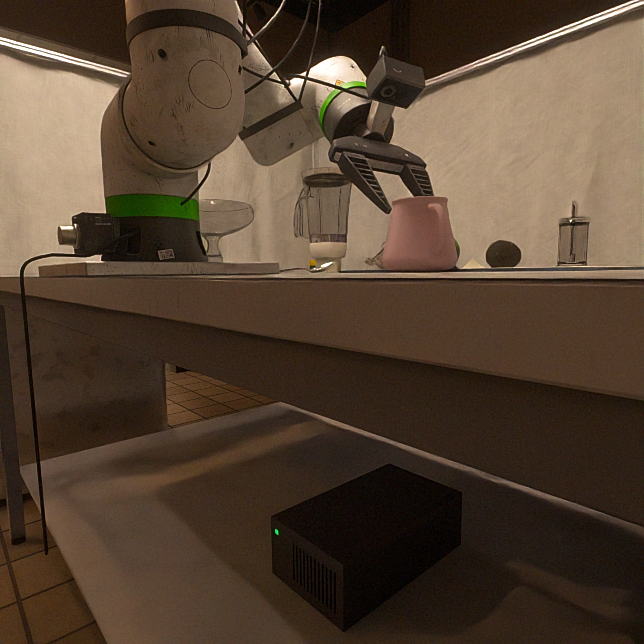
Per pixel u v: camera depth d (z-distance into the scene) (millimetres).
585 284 118
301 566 810
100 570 902
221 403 2848
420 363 172
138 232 631
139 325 393
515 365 134
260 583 858
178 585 856
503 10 4763
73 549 972
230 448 1520
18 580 1219
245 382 268
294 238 2070
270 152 770
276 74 700
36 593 1168
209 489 1234
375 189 585
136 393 1860
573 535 1000
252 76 713
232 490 1227
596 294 116
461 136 1564
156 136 513
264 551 957
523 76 1385
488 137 1486
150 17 460
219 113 491
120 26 4364
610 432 125
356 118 665
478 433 156
